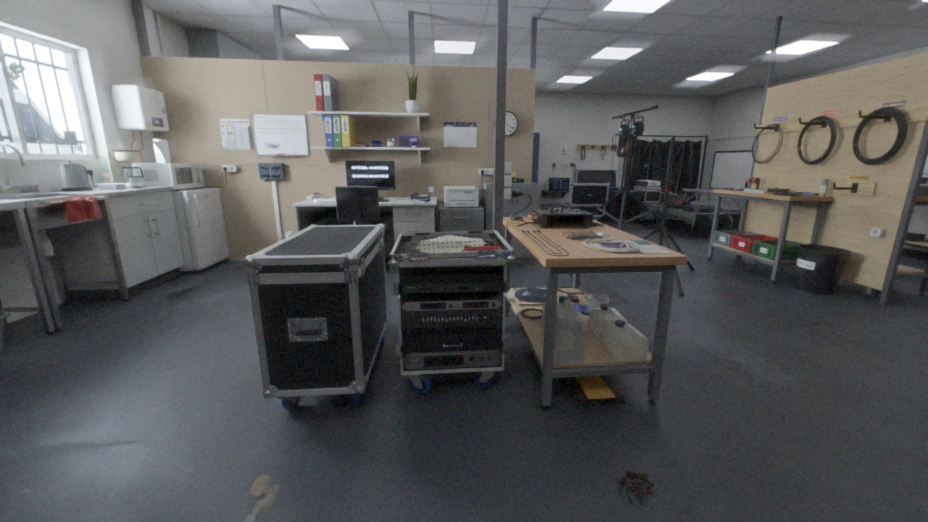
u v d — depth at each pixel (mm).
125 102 3491
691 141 8814
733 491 1332
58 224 2561
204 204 3876
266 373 1607
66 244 2949
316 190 4273
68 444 1524
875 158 3078
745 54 5470
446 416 1713
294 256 1524
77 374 2020
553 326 1658
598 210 7178
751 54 5467
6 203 2212
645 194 7163
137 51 3799
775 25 4065
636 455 1493
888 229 3059
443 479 1373
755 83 7434
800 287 3458
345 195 3492
